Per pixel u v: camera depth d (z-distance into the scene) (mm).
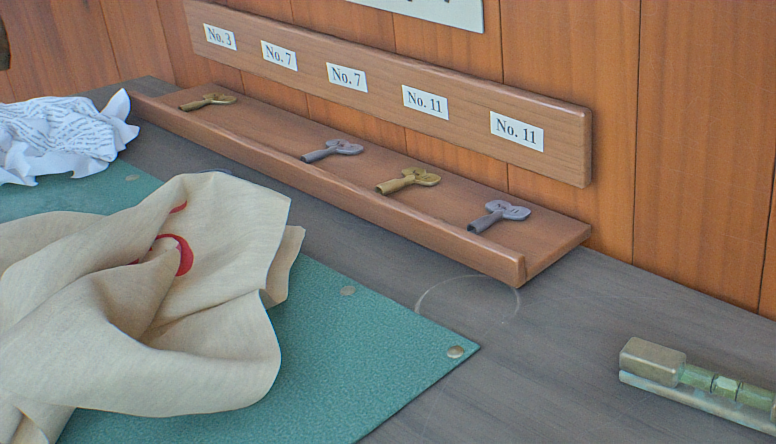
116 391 356
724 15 444
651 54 482
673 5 461
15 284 378
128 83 828
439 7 572
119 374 352
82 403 357
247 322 411
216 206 489
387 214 556
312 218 580
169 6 808
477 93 563
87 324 353
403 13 597
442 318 474
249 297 422
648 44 481
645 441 388
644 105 499
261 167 637
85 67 983
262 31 696
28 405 351
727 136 472
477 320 474
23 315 368
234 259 452
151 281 414
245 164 651
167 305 442
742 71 450
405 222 546
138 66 898
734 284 508
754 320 481
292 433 383
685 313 486
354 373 424
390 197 589
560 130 529
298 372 423
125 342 354
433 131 607
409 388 414
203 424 387
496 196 594
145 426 385
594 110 525
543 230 550
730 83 457
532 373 432
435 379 422
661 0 465
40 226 482
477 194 597
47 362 345
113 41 912
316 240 552
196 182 485
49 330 349
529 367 436
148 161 659
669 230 524
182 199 471
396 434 388
